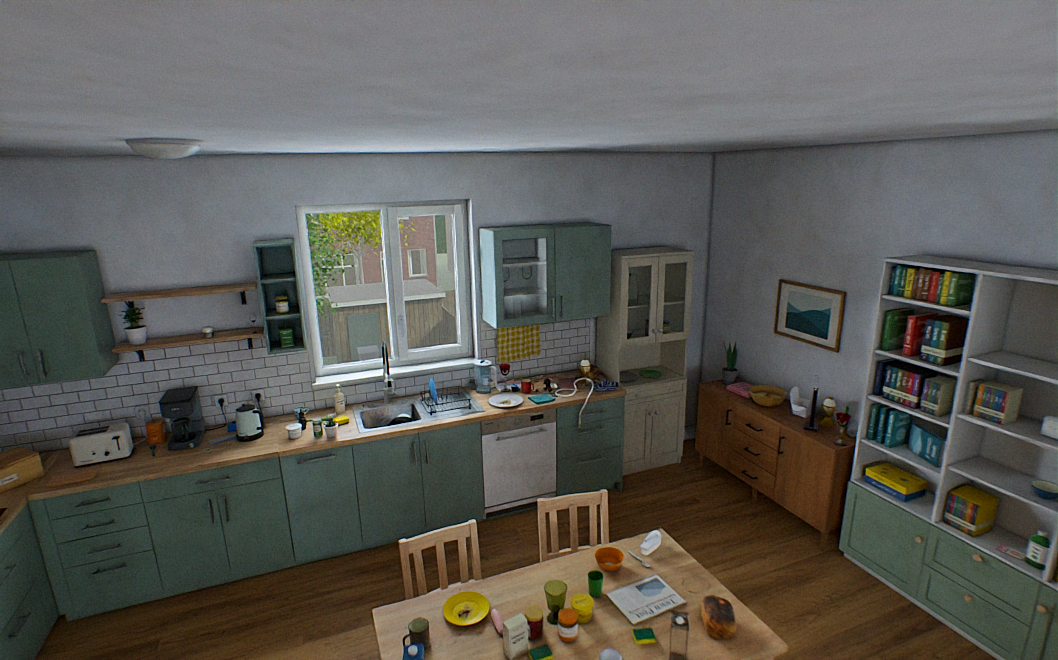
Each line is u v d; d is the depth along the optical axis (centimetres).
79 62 87.3
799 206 424.7
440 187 419.8
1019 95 149.2
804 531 417.9
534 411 423.2
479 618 238.5
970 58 98.5
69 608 335.3
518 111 168.1
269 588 368.6
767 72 109.1
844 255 394.2
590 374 474.9
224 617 344.2
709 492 472.6
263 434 382.0
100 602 341.0
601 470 462.2
